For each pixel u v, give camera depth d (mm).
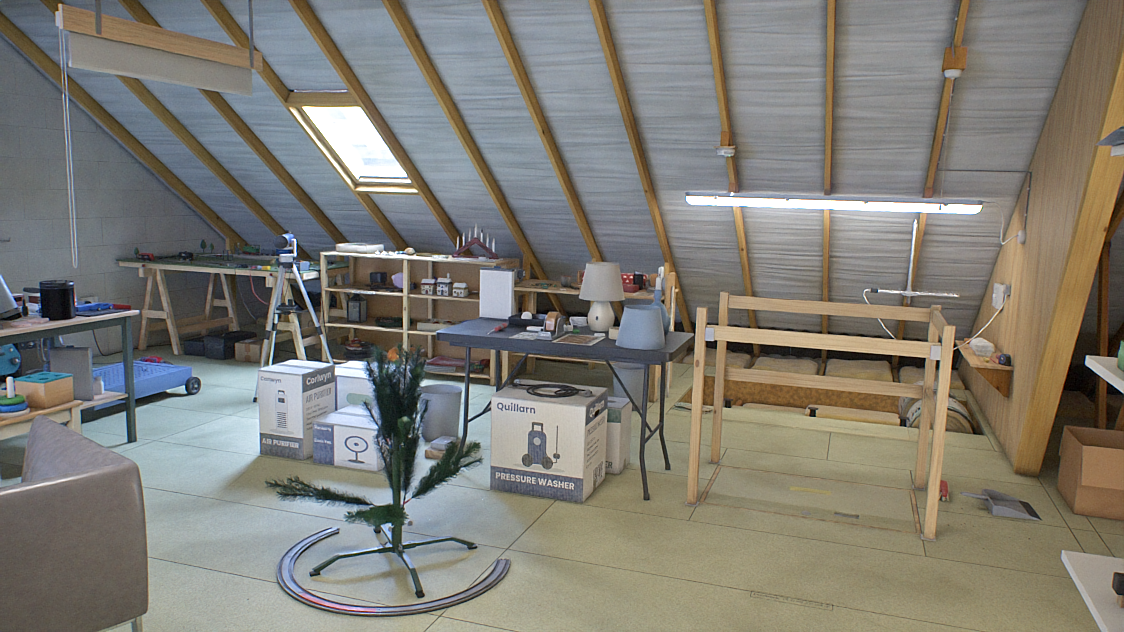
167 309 7157
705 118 5261
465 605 3051
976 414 5983
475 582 3229
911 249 5696
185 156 7035
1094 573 1547
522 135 5809
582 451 4032
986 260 5991
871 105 4866
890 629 2972
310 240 7954
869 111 4912
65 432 2524
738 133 5326
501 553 3490
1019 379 4827
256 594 3087
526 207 6631
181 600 3029
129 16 5550
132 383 4761
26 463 2519
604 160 5870
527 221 6820
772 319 7442
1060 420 5889
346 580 3215
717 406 4687
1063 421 5864
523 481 4152
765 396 6946
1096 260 3852
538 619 2967
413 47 5107
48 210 6511
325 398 4723
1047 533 3876
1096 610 1408
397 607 3010
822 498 4237
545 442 4086
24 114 6269
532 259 7248
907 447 5143
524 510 3960
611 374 6920
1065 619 3083
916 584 3324
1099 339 4848
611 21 4708
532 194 6443
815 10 4348
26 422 3512
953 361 7404
